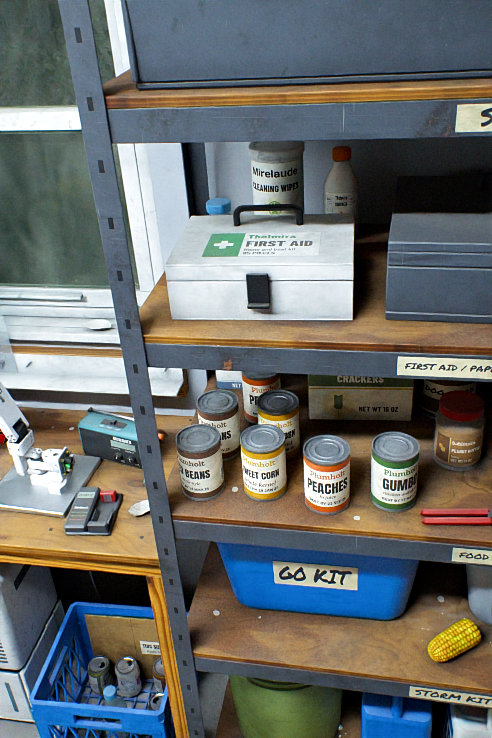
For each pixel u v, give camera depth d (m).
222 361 1.063
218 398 1.348
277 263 1.031
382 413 1.425
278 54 0.856
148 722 1.721
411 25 0.814
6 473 1.629
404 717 1.574
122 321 1.054
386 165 1.374
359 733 1.810
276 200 1.256
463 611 1.478
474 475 1.283
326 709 1.692
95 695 2.061
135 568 1.453
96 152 0.927
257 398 1.418
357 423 1.433
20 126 1.518
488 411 1.439
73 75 0.882
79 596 2.218
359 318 1.066
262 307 1.050
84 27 0.851
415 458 1.173
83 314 1.730
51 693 2.022
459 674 1.360
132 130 0.907
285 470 1.257
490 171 1.125
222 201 1.323
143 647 2.029
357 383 1.396
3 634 1.780
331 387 1.407
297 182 1.254
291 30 0.839
